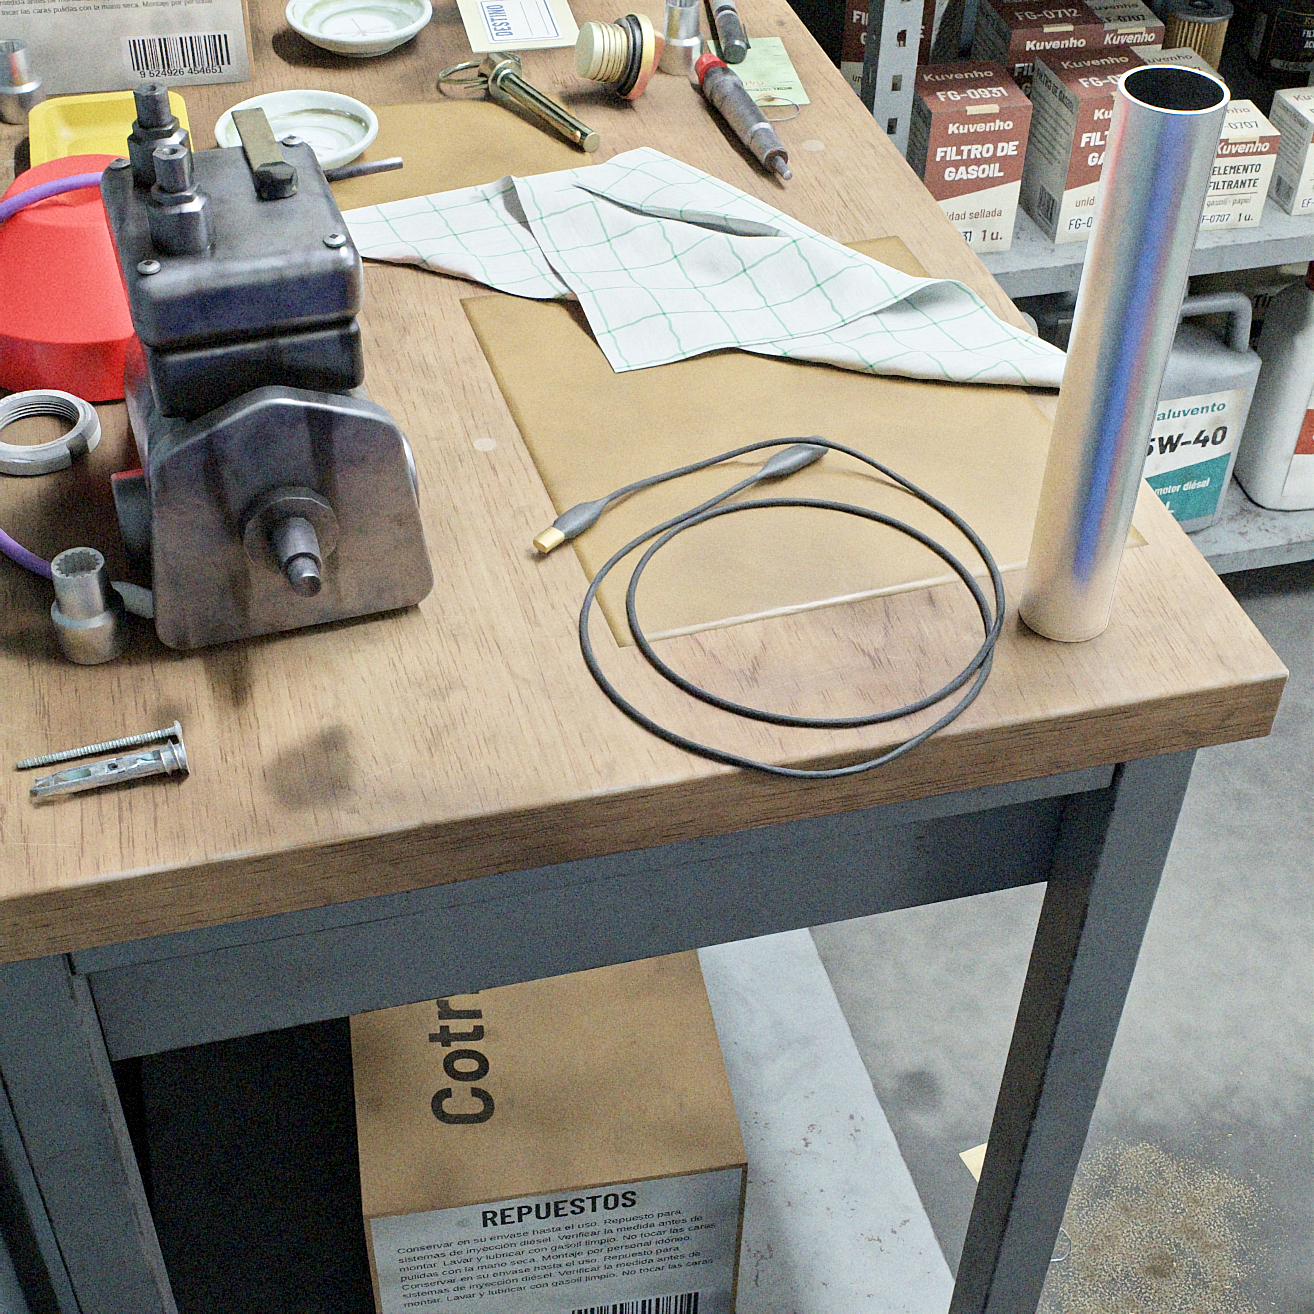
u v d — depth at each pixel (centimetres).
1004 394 100.1
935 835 95.5
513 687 82.6
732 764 79.5
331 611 84.3
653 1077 125.9
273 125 118.4
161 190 74.2
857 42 201.8
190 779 78.1
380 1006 93.0
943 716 81.4
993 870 98.6
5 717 80.5
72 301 95.1
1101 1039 103.7
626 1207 122.2
